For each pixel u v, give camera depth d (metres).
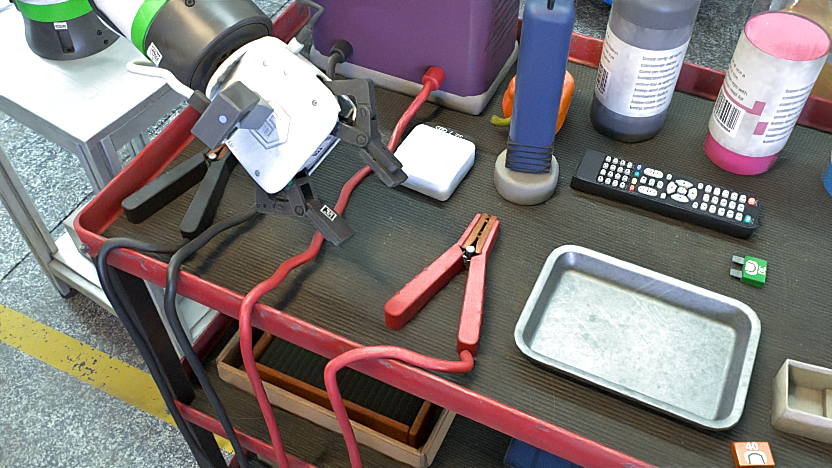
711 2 2.571
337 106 0.629
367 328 0.724
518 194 0.811
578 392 0.680
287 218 0.814
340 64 0.946
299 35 0.642
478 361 0.701
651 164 0.864
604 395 0.678
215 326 1.098
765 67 0.746
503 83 0.957
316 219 0.661
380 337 0.718
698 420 0.632
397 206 0.824
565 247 0.751
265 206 0.687
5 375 1.668
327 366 0.666
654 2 0.751
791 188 0.839
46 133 1.178
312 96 0.626
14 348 1.712
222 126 0.584
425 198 0.832
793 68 0.736
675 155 0.873
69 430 1.584
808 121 0.903
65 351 1.706
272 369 1.024
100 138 1.130
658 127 0.881
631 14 0.770
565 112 0.875
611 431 0.656
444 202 0.828
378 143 0.643
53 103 1.163
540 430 0.627
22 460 1.542
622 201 0.819
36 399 1.630
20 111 1.182
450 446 1.004
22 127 2.187
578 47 0.972
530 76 0.714
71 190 2.026
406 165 0.824
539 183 0.803
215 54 0.644
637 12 0.764
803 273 0.763
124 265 0.764
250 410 1.039
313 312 0.736
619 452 0.605
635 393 0.649
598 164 0.834
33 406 1.620
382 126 0.907
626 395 0.648
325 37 0.928
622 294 0.744
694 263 0.772
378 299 0.746
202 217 0.784
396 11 0.853
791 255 0.778
